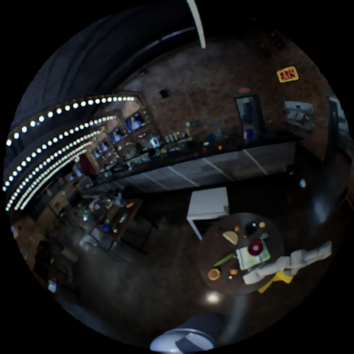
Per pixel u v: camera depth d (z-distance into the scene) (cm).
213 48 197.5
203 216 107.1
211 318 33.1
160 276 120.5
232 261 52.0
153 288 101.2
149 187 334.1
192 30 77.3
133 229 239.6
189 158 207.8
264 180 201.5
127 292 92.9
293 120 203.2
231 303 50.9
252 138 158.2
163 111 450.9
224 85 307.6
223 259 54.2
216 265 54.6
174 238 182.8
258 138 159.7
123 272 134.2
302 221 80.5
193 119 441.9
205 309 54.9
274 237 48.4
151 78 352.1
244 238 61.9
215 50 202.9
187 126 469.8
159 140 486.6
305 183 120.4
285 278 20.0
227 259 53.3
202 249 70.3
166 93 370.3
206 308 56.0
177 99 400.7
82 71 120.8
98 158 752.4
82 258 170.3
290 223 96.3
